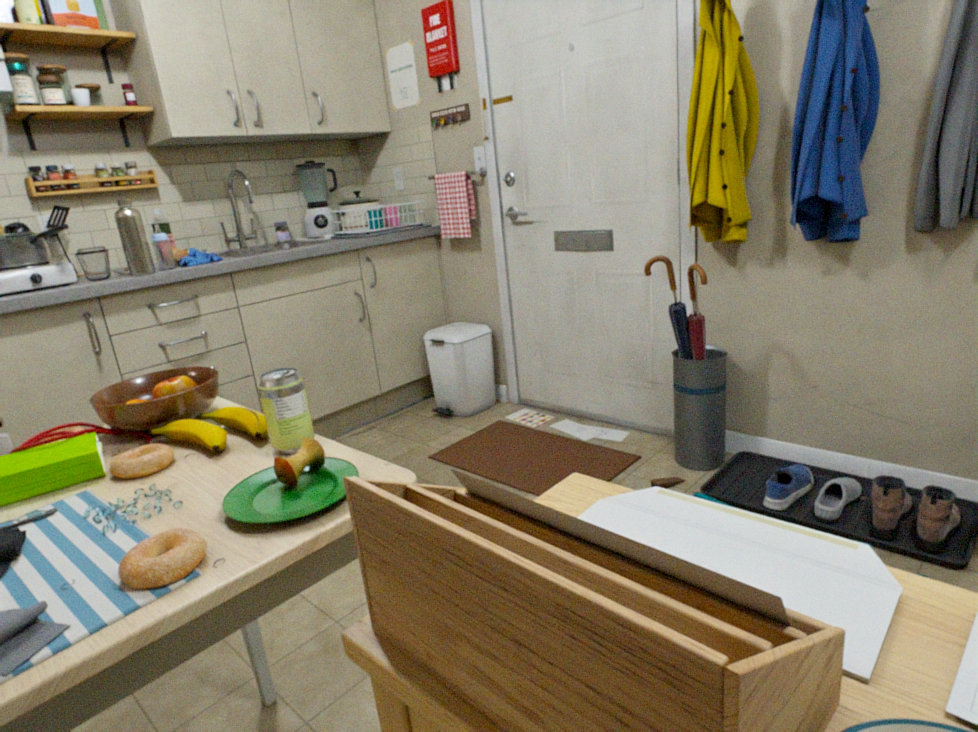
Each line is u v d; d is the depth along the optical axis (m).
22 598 0.626
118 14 2.436
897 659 0.369
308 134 2.870
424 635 0.386
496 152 2.738
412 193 3.190
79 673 0.531
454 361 2.898
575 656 0.283
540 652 0.302
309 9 2.760
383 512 0.380
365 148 3.351
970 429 1.805
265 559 0.653
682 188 2.185
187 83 2.430
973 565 1.601
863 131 1.748
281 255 2.495
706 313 2.270
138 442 1.034
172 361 2.279
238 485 0.801
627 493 0.588
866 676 0.355
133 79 2.514
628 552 0.365
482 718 0.360
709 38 1.844
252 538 0.697
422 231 3.018
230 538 0.702
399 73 3.015
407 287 3.045
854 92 1.674
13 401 1.939
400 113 3.092
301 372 2.674
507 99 2.614
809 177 1.738
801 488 1.992
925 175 1.614
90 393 2.094
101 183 2.488
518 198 2.726
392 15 2.939
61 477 0.879
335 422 2.912
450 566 0.340
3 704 0.493
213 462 0.919
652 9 2.093
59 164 2.415
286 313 2.587
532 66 2.484
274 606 0.720
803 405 2.121
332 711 1.365
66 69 2.330
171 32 2.365
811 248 1.963
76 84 2.428
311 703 1.393
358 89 2.994
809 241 1.961
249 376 2.503
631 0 2.133
